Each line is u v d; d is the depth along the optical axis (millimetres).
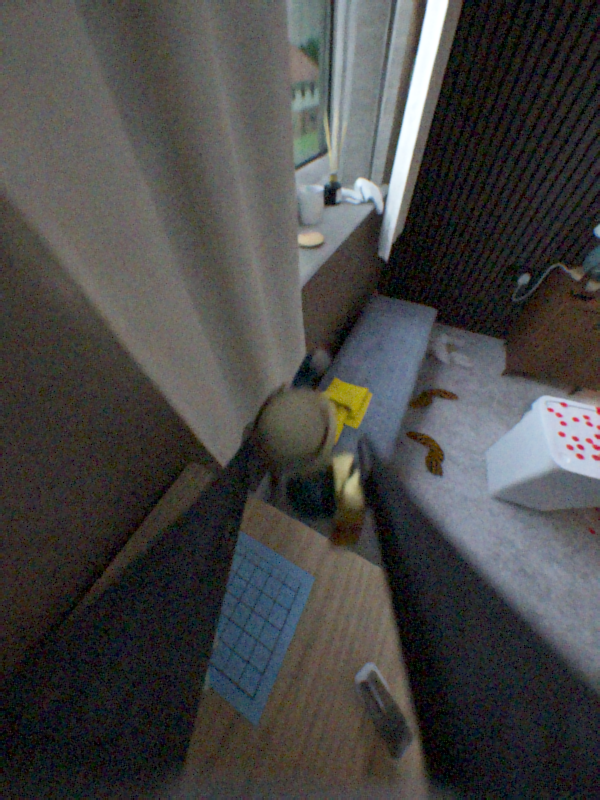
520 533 1065
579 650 850
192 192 256
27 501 297
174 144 228
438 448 1289
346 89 895
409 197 1133
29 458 283
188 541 66
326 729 310
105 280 214
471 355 1691
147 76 197
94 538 403
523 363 1417
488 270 1506
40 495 307
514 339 1498
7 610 319
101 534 412
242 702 325
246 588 396
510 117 1067
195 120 209
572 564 993
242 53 228
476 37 966
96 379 319
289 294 436
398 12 758
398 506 77
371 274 1574
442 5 609
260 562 416
